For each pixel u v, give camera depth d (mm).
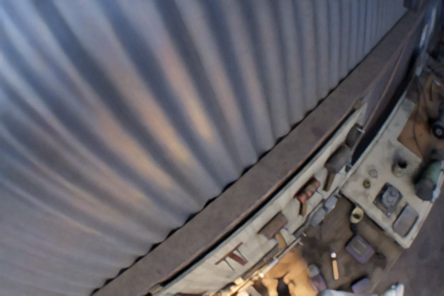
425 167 1303
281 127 751
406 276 1600
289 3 456
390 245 1200
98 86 330
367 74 817
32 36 220
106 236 523
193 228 689
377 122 1892
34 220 370
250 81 541
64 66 273
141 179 513
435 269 1462
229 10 395
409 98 1659
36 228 374
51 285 491
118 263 620
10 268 373
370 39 817
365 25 727
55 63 264
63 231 441
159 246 683
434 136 1383
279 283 1332
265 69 559
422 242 1711
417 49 1874
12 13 182
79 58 286
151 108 416
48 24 224
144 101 400
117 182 457
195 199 670
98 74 325
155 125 453
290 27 509
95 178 433
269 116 658
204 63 443
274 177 707
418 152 1383
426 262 1566
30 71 248
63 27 247
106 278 657
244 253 839
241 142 660
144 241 661
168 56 378
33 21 205
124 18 300
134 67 346
